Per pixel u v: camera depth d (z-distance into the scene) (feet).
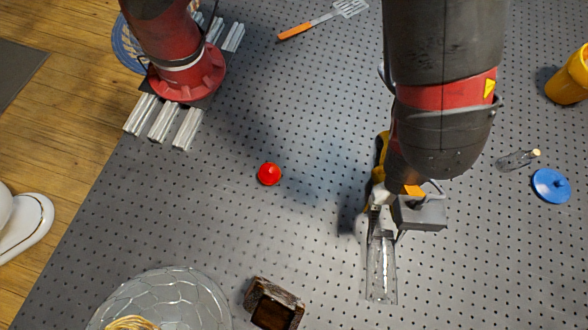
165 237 1.993
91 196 2.078
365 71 2.574
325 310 1.863
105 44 5.954
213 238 2.002
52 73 5.650
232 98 2.422
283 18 2.770
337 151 2.278
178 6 1.477
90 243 1.961
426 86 0.736
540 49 2.742
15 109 5.334
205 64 2.187
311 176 2.235
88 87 5.563
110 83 5.613
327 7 2.843
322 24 2.759
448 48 0.651
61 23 6.115
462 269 1.986
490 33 0.632
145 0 1.353
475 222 2.109
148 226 2.016
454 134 0.787
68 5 6.305
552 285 1.969
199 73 2.175
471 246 2.045
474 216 2.125
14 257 4.412
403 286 1.933
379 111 2.427
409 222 1.248
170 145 2.246
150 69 2.300
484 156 2.308
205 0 2.819
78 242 1.961
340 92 2.483
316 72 2.551
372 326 1.839
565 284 1.974
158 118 2.218
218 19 2.606
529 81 2.598
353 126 2.365
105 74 5.685
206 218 2.050
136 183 2.125
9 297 4.213
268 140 2.291
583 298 1.945
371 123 2.382
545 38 2.796
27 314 1.796
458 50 0.649
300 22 2.759
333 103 2.462
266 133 2.323
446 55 0.662
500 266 2.002
